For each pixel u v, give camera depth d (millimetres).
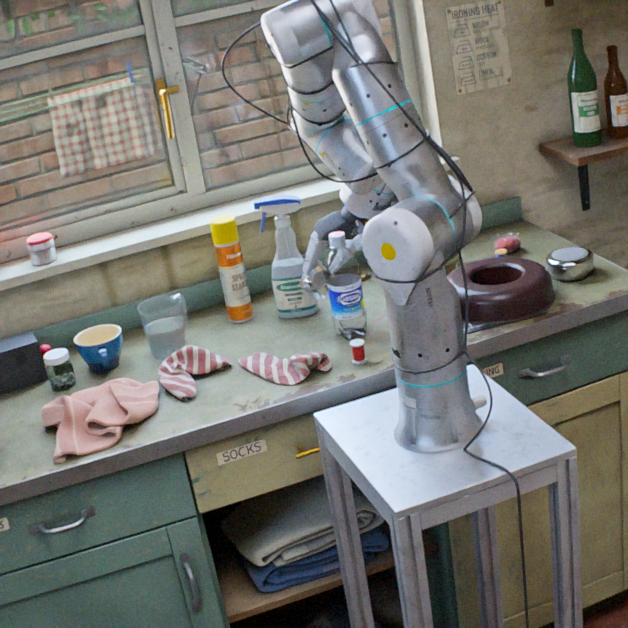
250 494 2233
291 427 2217
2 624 2145
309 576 2446
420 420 1949
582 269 2450
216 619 2303
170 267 2639
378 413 2115
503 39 2740
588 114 2736
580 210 2979
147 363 2433
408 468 1917
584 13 2796
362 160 2166
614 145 2759
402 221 1797
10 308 2535
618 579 2675
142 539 2183
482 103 2778
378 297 2566
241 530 2482
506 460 1886
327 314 2523
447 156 1867
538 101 2831
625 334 2432
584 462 2517
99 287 2594
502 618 2437
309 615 2784
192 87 4143
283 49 1852
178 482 2170
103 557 2167
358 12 1852
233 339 2479
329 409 2161
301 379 2224
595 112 2739
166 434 2118
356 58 1831
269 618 2831
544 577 2591
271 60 4215
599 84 2877
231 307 2549
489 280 2479
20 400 2360
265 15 1862
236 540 2475
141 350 2503
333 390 2193
